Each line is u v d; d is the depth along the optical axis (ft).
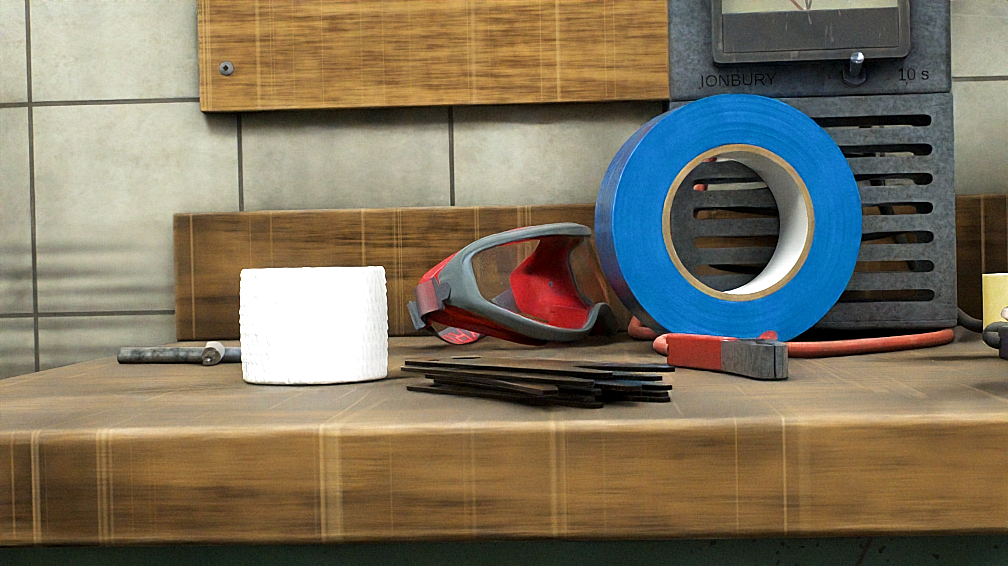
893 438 1.748
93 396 2.238
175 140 3.831
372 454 1.775
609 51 3.734
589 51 3.736
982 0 3.737
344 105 3.765
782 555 1.887
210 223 3.765
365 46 3.760
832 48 3.029
